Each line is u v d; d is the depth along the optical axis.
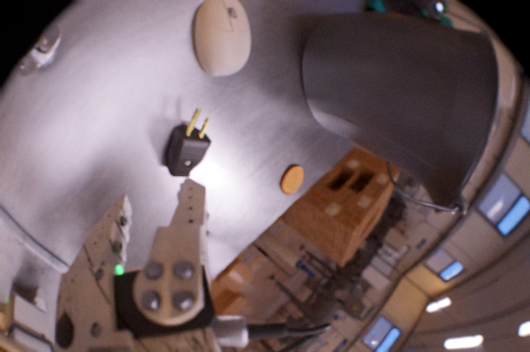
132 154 0.130
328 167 0.380
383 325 7.393
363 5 0.124
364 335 7.367
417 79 0.091
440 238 4.847
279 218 1.990
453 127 0.089
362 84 0.141
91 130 0.089
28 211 0.066
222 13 0.073
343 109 0.189
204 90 0.138
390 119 0.146
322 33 0.132
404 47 0.079
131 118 0.110
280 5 0.098
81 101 0.067
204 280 0.060
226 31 0.087
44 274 0.090
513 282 1.598
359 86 0.145
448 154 0.109
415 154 0.152
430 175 0.153
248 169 0.240
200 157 0.152
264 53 0.143
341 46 0.126
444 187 0.137
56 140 0.067
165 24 0.067
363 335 7.392
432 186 0.162
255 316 3.487
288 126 0.238
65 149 0.078
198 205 0.089
